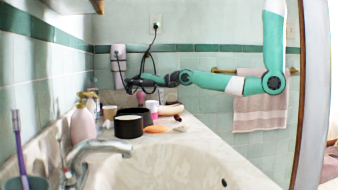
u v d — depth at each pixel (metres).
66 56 0.701
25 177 0.241
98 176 0.490
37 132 0.446
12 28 0.321
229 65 1.389
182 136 0.769
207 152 0.622
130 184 0.621
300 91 1.500
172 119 1.009
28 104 0.407
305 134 0.894
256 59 1.417
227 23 1.368
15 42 0.346
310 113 0.867
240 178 0.465
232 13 1.367
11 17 0.312
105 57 1.257
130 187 0.615
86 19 1.067
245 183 0.442
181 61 1.335
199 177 0.621
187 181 0.642
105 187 0.512
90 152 0.444
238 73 1.304
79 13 0.645
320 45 0.812
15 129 0.251
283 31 0.879
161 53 1.310
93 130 0.629
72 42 0.762
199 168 0.631
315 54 0.830
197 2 1.322
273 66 0.892
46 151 0.453
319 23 0.802
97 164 0.543
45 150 0.447
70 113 0.684
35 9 0.443
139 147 0.682
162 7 1.290
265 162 1.512
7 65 0.319
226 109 1.415
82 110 0.622
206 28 1.348
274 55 0.886
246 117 1.338
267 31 0.893
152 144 0.698
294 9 1.443
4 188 0.212
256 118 1.357
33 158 0.378
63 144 0.586
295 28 1.458
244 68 1.325
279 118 1.390
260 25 1.408
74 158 0.435
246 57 1.405
